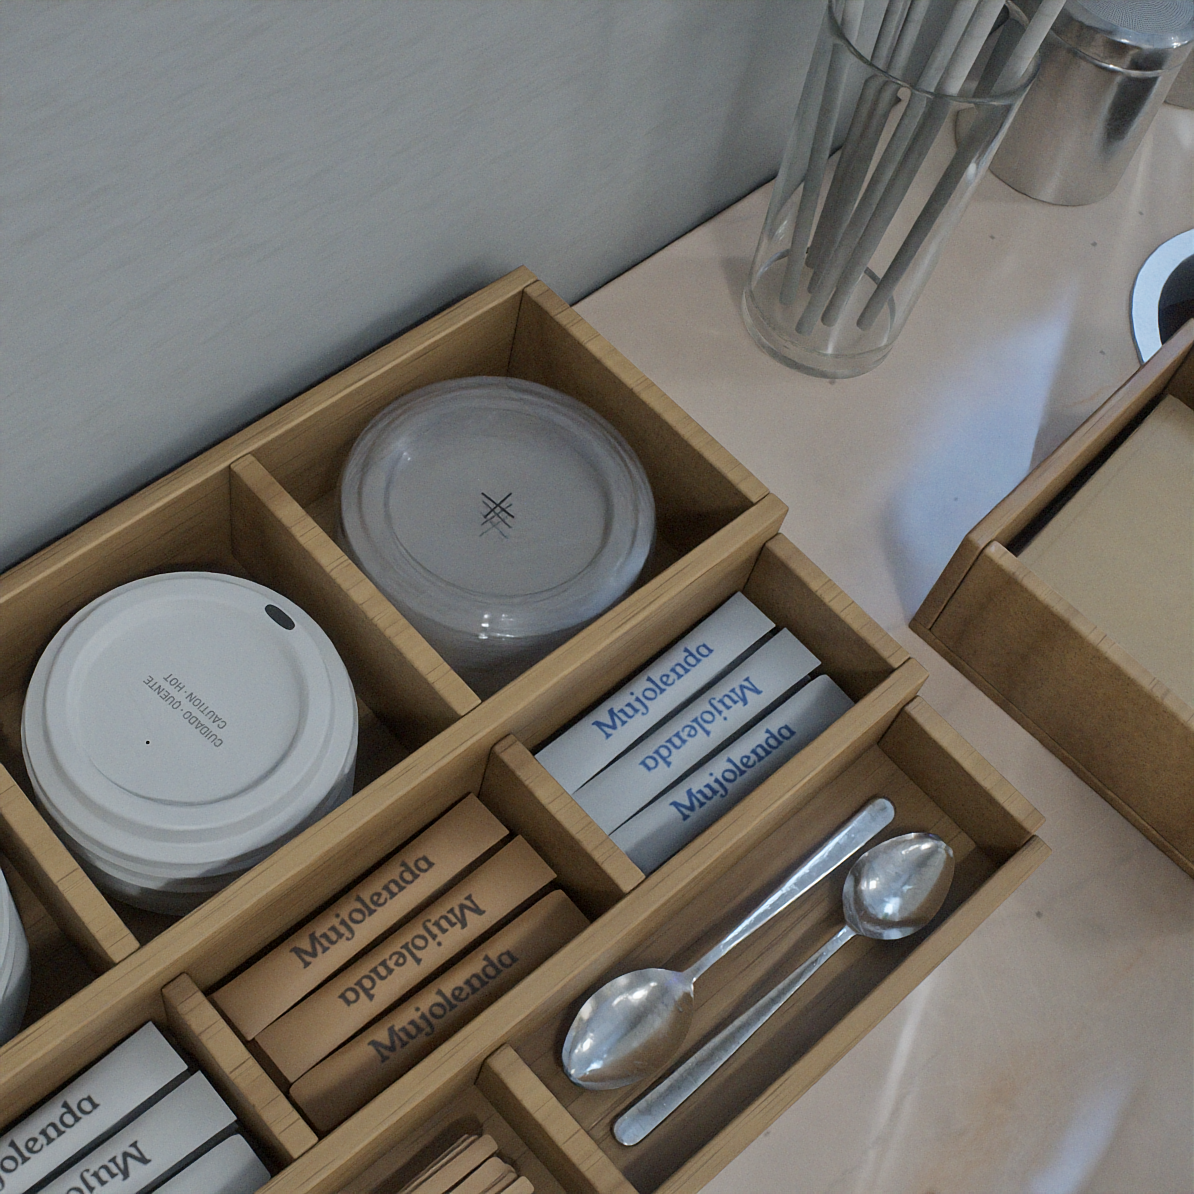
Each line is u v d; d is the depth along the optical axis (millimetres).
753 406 585
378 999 434
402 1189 418
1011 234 644
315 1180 389
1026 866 470
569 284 598
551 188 538
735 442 576
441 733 442
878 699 472
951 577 509
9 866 465
